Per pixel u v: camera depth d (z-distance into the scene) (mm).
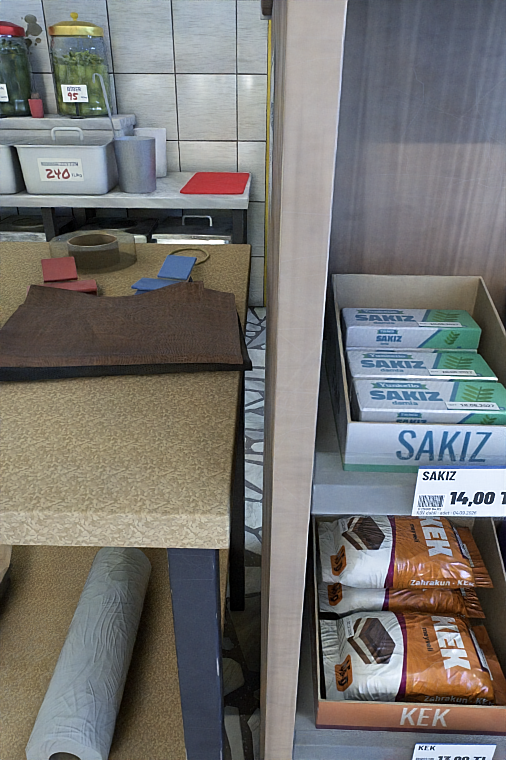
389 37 313
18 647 694
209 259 625
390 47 316
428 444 260
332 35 169
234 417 339
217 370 387
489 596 432
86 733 536
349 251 372
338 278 339
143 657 683
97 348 400
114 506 269
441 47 315
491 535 430
